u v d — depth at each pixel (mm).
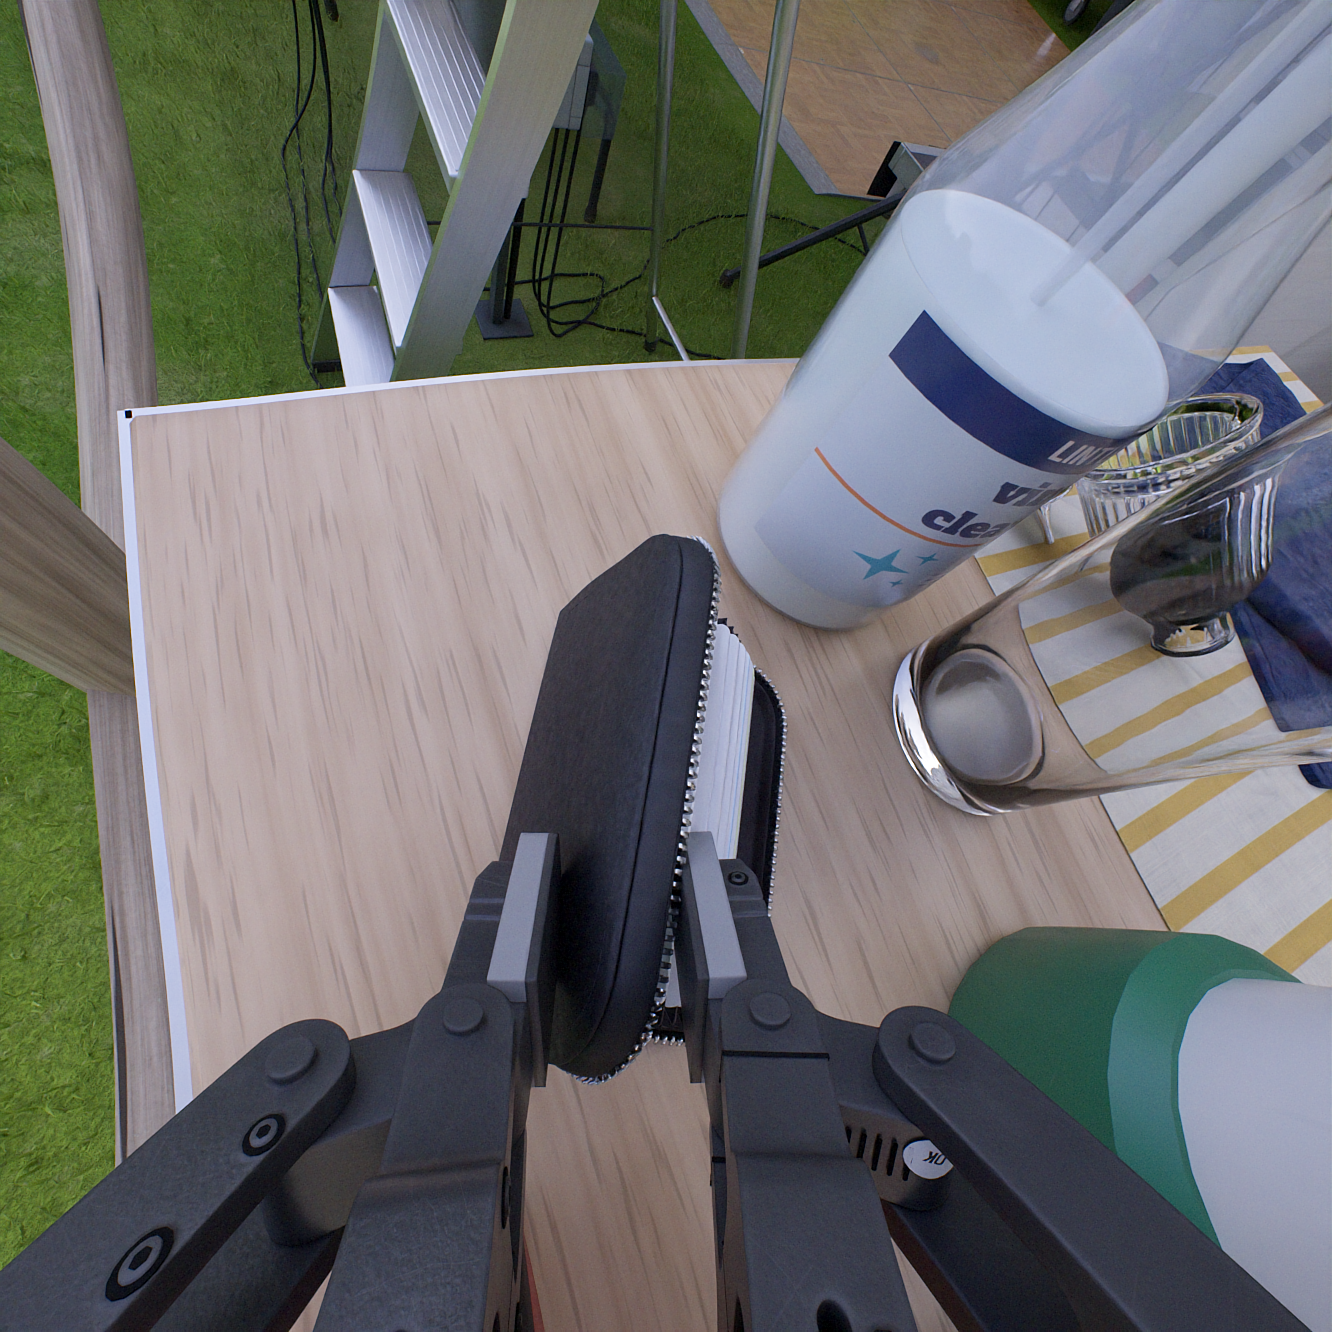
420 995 142
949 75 2711
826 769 197
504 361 1218
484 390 219
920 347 123
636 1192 137
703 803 131
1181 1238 51
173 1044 127
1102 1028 131
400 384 214
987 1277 61
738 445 243
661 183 936
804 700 205
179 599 161
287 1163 57
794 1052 66
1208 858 229
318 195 1269
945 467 136
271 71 1386
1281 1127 106
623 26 1985
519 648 184
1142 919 210
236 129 1278
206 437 182
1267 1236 105
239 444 184
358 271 923
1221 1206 110
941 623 237
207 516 172
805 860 183
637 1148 141
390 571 182
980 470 133
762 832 178
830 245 1758
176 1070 125
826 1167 50
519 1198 67
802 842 185
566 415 225
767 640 210
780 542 187
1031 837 210
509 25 438
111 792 469
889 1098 65
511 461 210
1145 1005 131
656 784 104
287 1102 59
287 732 157
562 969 103
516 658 183
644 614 128
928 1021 68
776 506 181
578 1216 132
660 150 880
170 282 1069
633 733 113
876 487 151
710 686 144
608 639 140
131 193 728
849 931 178
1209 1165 113
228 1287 60
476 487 202
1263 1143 107
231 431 185
